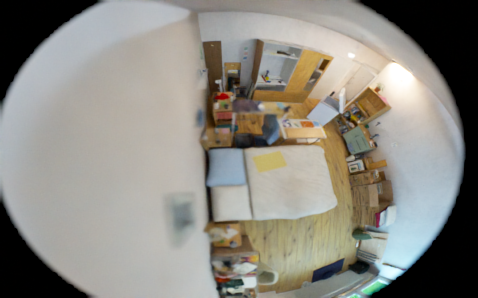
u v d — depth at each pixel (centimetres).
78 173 17.4
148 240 33.9
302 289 91.4
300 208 152.1
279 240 184.9
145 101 46.9
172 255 43.8
